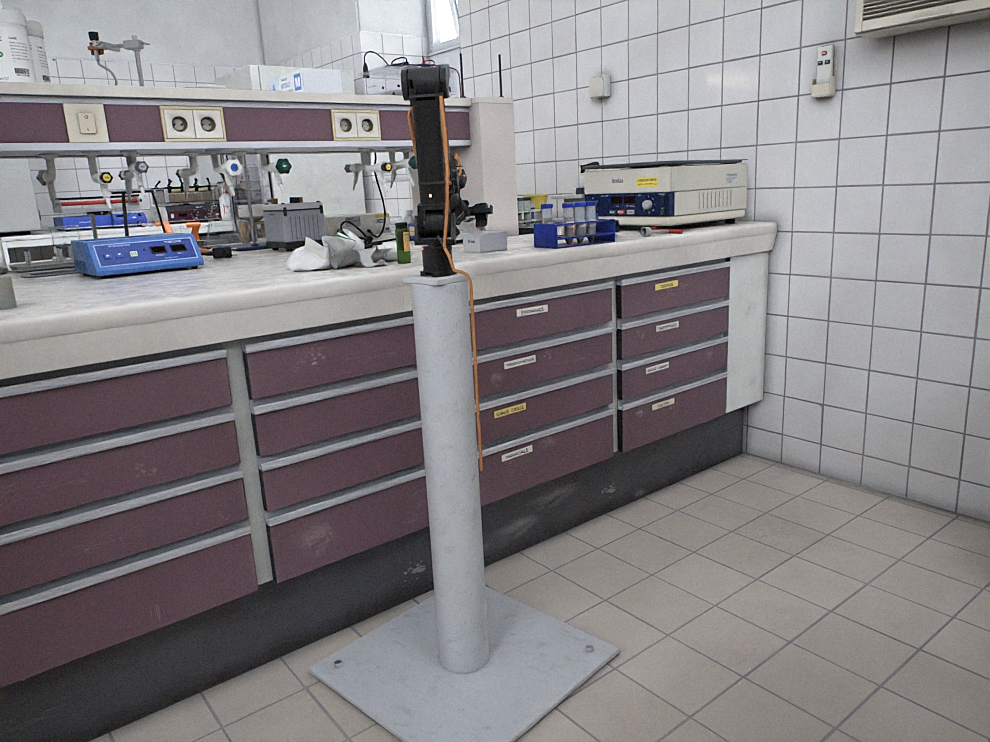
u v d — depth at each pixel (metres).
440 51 4.759
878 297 2.374
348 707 1.583
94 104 1.755
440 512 1.563
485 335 1.889
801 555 2.109
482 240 1.987
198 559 1.515
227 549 1.551
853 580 1.969
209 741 1.504
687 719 1.500
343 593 1.847
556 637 1.765
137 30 5.194
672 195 2.346
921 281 2.263
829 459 2.614
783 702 1.533
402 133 2.281
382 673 1.666
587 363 2.140
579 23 3.149
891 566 2.030
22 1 4.764
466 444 1.535
